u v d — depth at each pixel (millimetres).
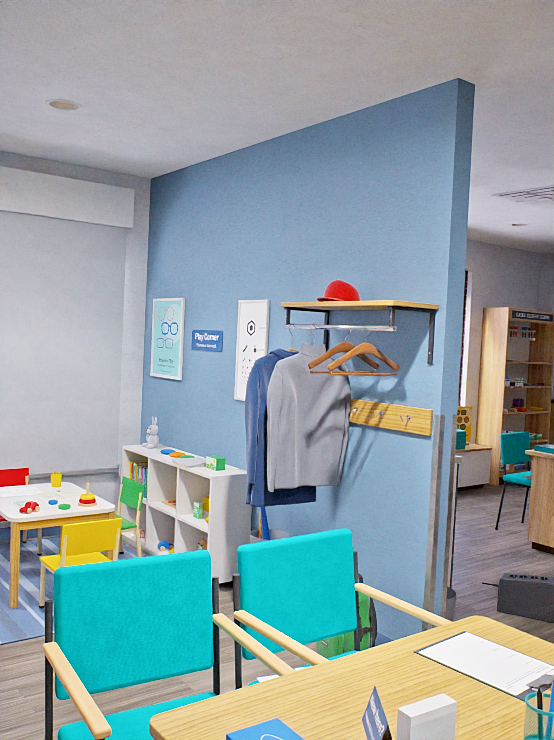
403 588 3402
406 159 3420
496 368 7988
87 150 4775
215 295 4785
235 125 4062
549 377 8492
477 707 1560
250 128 4107
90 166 5239
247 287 4484
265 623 2146
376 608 3544
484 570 4906
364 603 3271
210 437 4814
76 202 5139
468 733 1451
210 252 4843
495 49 2852
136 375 5601
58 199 5059
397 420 3421
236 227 4592
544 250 8495
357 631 2533
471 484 7595
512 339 8497
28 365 5047
